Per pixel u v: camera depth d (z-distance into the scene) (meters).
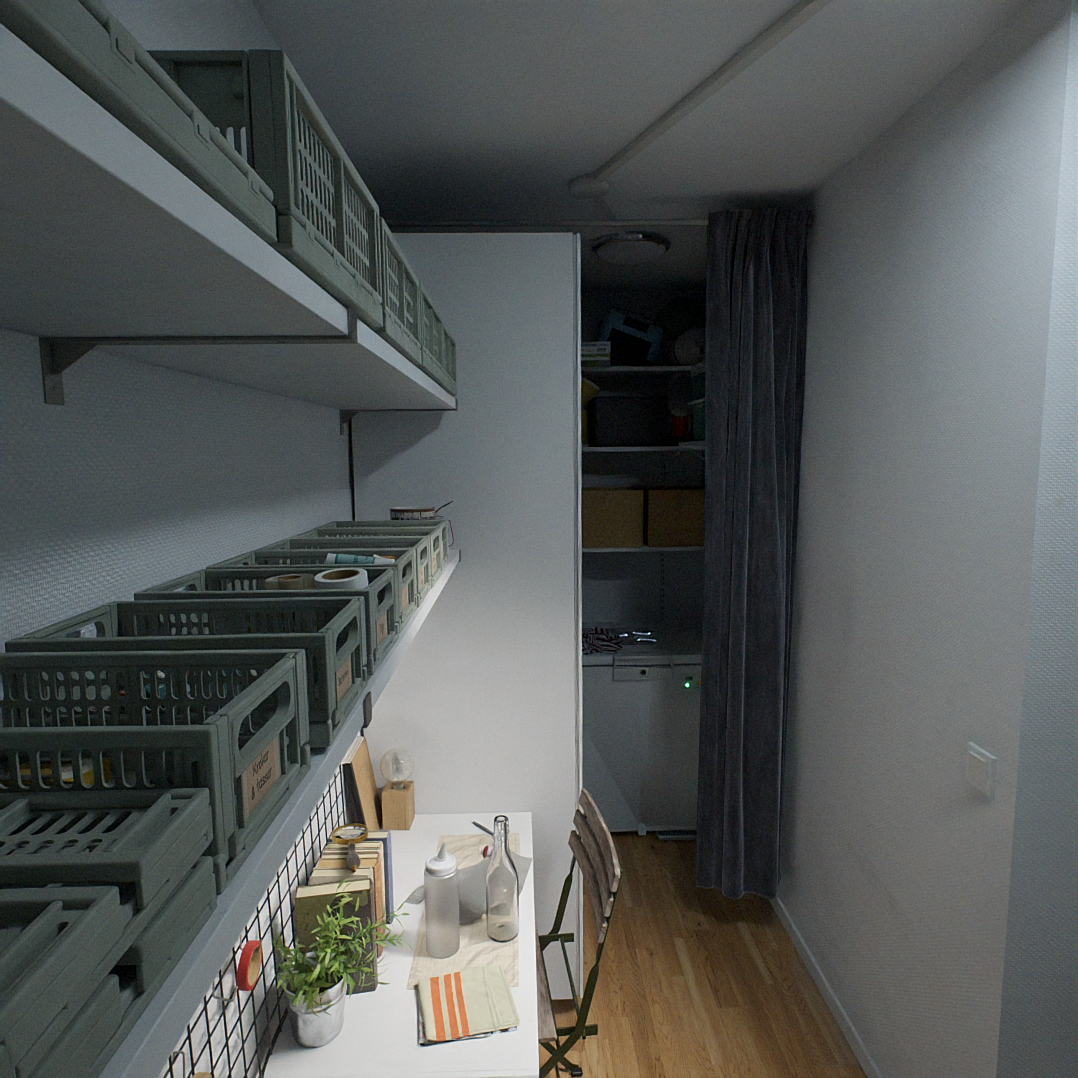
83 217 0.356
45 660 0.561
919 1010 1.727
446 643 2.032
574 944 2.148
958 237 1.534
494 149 1.924
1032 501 1.322
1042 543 1.321
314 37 1.400
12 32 0.255
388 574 0.924
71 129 0.275
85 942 0.282
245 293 0.526
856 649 2.029
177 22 1.006
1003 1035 1.436
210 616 0.767
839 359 2.113
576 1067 1.999
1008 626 1.392
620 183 2.176
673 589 3.824
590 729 3.139
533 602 2.024
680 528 3.399
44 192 0.322
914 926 1.744
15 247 0.406
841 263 2.091
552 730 2.069
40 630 0.639
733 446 2.355
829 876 2.230
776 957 2.446
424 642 2.030
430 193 2.243
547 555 2.009
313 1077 1.205
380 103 1.666
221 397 1.137
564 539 2.005
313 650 0.617
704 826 2.534
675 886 2.852
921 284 1.677
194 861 0.378
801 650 2.431
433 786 2.081
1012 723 1.384
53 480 0.726
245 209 0.447
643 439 3.352
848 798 2.092
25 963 0.268
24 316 0.603
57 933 0.287
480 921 1.600
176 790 0.394
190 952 0.376
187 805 0.376
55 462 0.730
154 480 0.926
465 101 1.660
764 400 2.306
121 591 0.847
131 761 0.571
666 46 1.444
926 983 1.695
